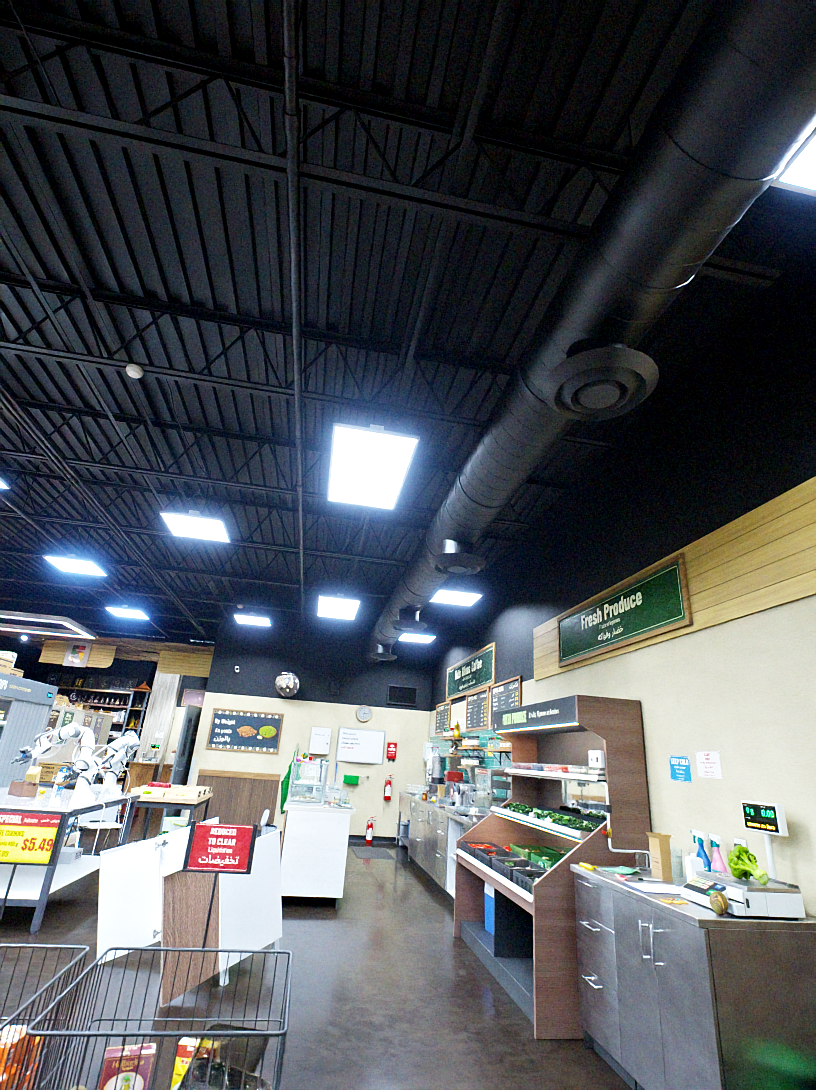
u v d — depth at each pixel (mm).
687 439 3803
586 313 2237
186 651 12889
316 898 5753
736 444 3319
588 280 2148
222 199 2990
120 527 6169
